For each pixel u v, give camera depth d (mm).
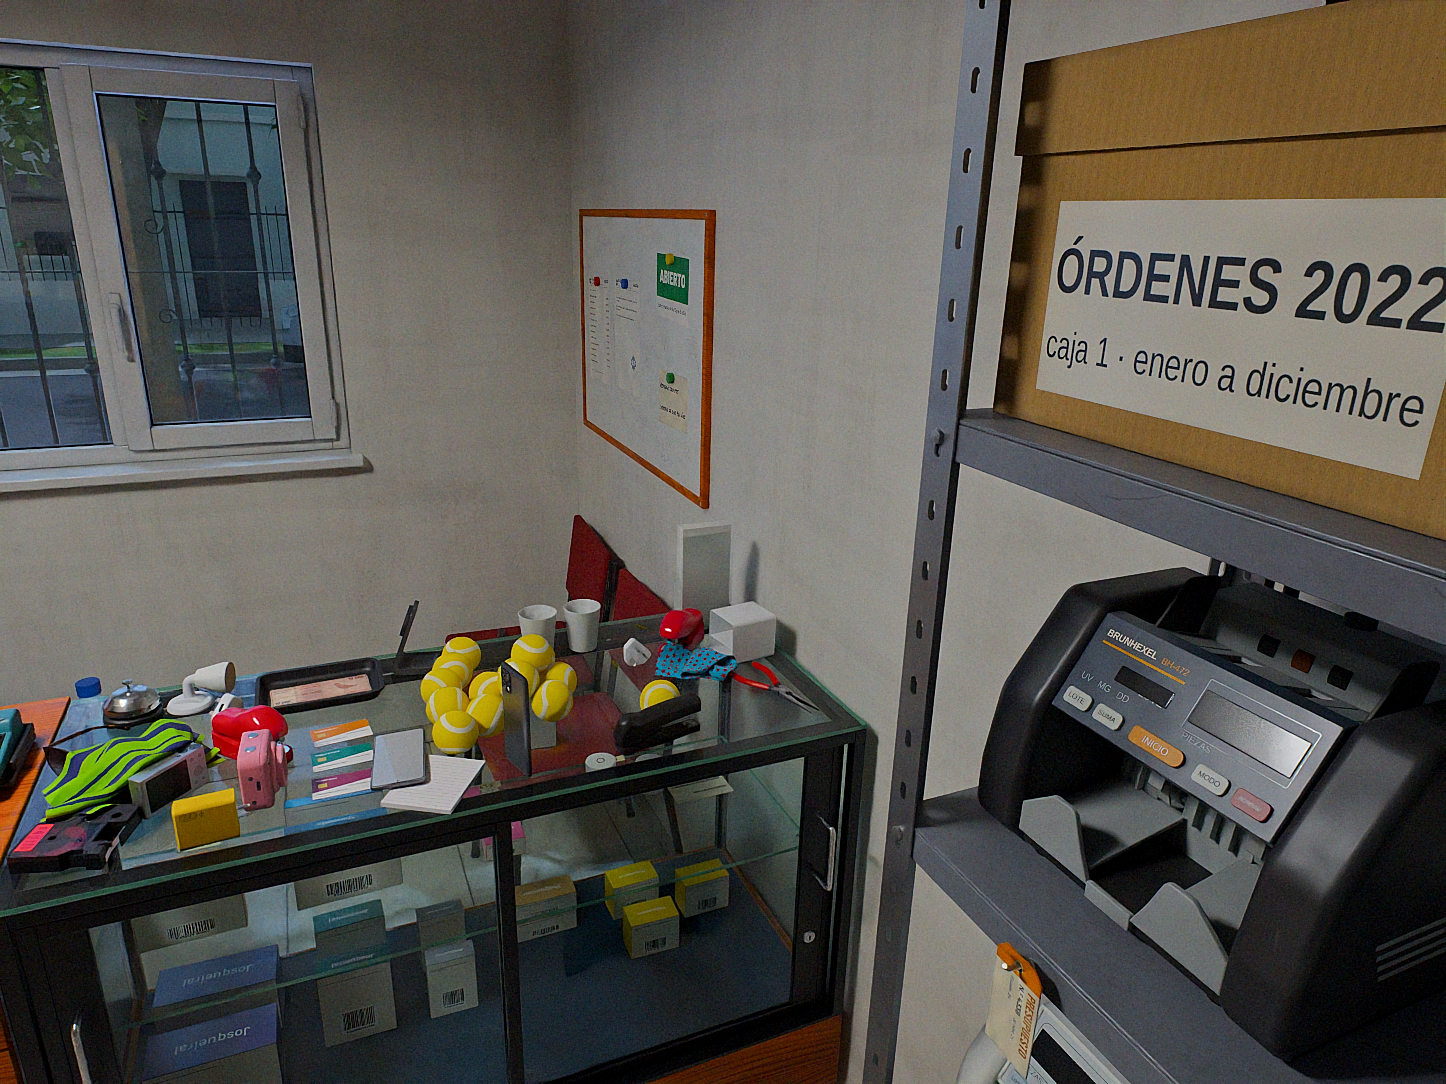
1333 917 534
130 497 2659
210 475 2679
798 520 1759
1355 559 434
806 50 1556
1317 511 480
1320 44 460
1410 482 448
